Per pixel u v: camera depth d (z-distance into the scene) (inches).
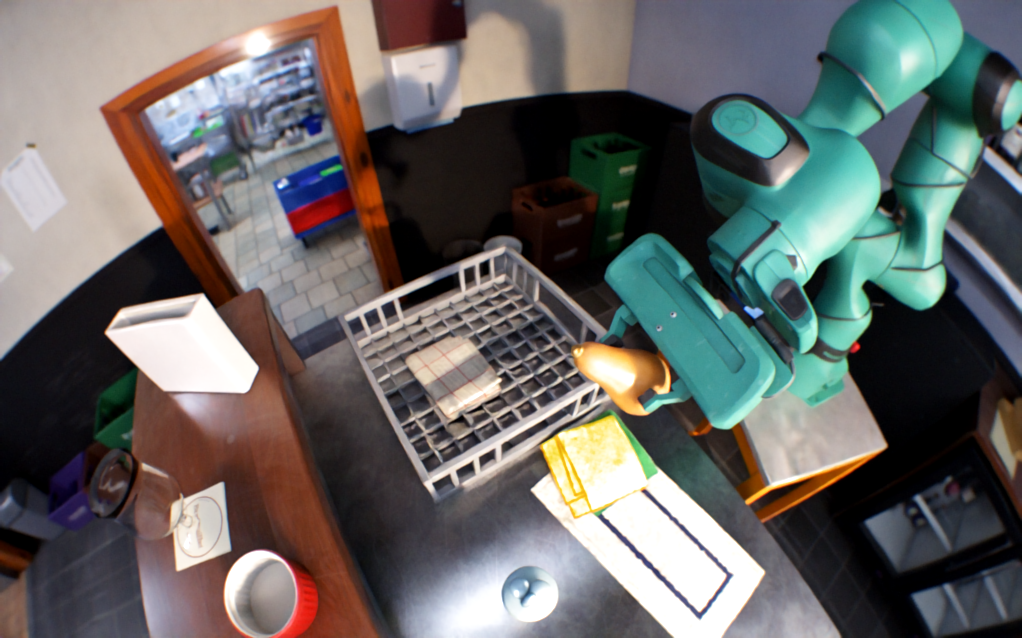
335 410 27.13
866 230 13.19
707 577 18.77
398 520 22.41
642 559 19.90
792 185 7.98
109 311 45.78
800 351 9.60
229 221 124.91
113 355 51.25
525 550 21.00
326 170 99.12
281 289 92.83
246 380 18.36
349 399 27.58
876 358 38.25
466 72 50.88
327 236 105.68
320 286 91.48
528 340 28.90
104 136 27.64
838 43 5.66
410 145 57.87
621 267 13.65
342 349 30.43
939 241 9.76
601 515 21.60
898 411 36.72
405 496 23.25
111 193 34.06
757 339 9.76
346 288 89.85
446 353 28.20
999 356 21.42
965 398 24.50
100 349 48.56
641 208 85.53
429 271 83.25
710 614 17.55
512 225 83.89
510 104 59.45
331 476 24.24
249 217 123.41
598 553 20.38
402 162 59.80
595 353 12.68
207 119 151.35
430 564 20.85
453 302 32.16
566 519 21.66
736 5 32.63
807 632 15.70
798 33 27.83
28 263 29.70
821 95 8.20
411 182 63.96
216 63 30.51
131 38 20.28
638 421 25.06
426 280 28.72
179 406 18.56
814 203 7.58
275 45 33.45
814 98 8.63
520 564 20.57
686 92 54.56
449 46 42.47
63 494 55.86
